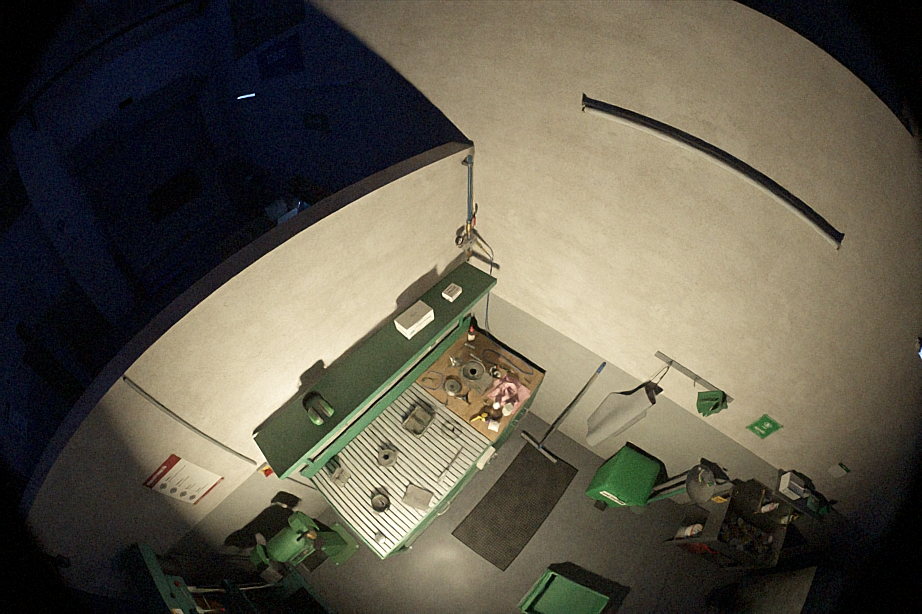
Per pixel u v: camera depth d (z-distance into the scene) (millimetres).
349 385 1444
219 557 1156
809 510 752
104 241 3240
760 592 819
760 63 432
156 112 2994
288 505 1738
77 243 2324
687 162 889
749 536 1229
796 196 595
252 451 1259
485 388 2157
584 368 2042
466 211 1821
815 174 484
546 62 1005
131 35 1510
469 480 2421
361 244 1302
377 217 1297
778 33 292
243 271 893
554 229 1558
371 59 1552
